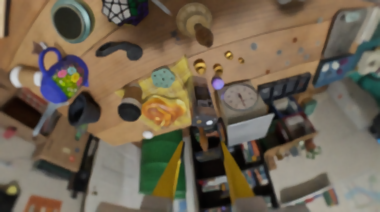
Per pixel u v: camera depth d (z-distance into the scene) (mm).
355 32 234
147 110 403
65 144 1149
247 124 321
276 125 1473
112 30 245
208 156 1560
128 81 363
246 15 249
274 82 408
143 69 341
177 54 320
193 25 214
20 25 164
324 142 1260
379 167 767
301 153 1262
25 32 179
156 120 450
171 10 234
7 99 662
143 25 251
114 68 322
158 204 71
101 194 1216
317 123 1435
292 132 1540
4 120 656
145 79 364
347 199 801
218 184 1390
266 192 1231
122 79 355
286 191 1169
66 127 1220
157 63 333
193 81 355
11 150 784
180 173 1395
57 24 171
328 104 1491
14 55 208
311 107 1421
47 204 942
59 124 1138
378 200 632
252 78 404
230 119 348
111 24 234
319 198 957
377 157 824
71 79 239
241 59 331
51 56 247
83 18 183
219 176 1307
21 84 225
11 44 184
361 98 925
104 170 1394
